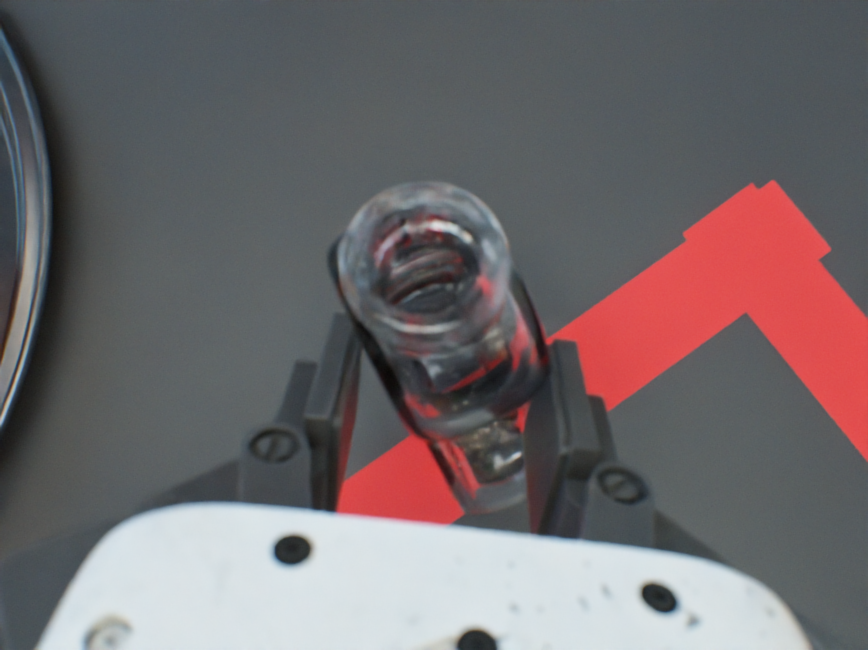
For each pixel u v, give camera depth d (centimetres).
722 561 12.8
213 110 31.5
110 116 31.8
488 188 30.3
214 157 31.2
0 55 31.0
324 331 29.6
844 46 30.5
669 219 29.6
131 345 29.9
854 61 30.4
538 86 30.9
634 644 9.2
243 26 32.2
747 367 28.4
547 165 30.3
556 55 31.1
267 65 31.8
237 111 31.5
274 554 9.7
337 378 14.9
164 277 30.3
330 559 9.7
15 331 28.8
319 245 30.2
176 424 29.3
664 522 13.8
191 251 30.5
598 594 9.8
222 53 32.0
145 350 29.8
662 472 27.9
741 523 27.5
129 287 30.4
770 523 27.4
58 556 11.8
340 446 14.6
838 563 27.0
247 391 29.3
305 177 30.8
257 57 31.9
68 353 30.0
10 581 11.3
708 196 29.7
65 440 29.4
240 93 31.6
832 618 26.7
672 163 30.0
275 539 9.9
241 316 29.9
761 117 30.2
